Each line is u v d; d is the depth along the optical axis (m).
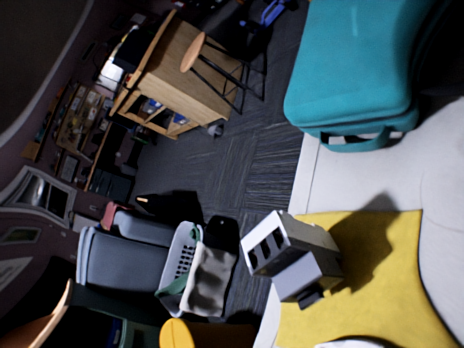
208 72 2.088
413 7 0.173
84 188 3.803
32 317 3.340
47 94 3.613
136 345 1.093
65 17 3.525
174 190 2.632
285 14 2.074
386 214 0.202
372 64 0.184
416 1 0.173
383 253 0.191
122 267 1.463
